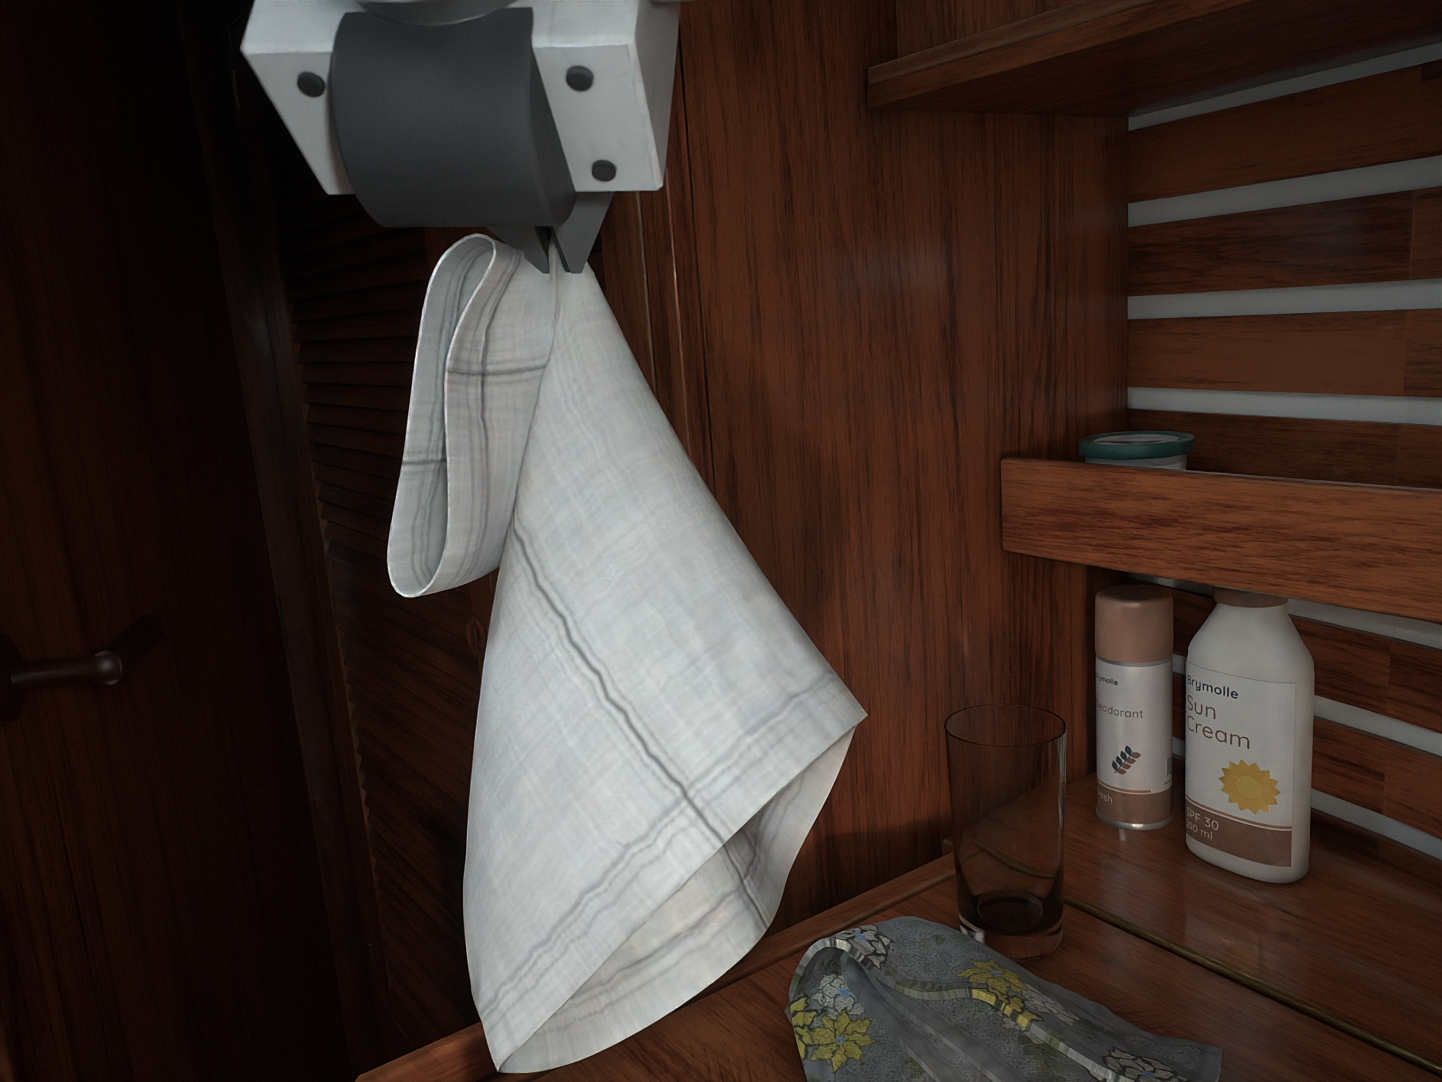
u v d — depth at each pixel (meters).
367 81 0.251
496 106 0.249
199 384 1.040
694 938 0.358
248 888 0.988
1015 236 0.746
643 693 0.351
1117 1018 0.562
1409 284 0.648
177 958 0.763
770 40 0.618
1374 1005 0.576
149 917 0.715
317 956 1.280
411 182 0.261
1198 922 0.658
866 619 0.715
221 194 1.233
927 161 0.694
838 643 0.704
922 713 0.755
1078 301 0.790
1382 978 0.596
